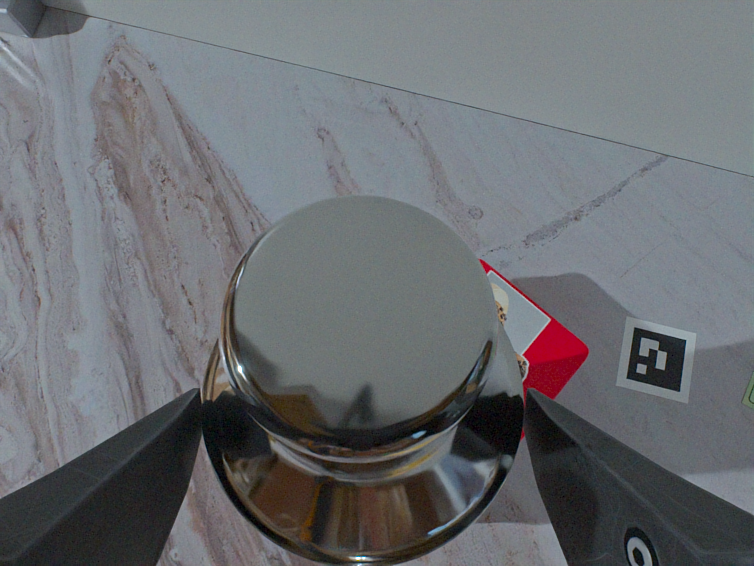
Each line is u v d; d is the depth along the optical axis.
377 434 0.070
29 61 0.374
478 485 0.113
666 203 0.345
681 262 0.336
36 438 0.312
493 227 0.342
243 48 0.369
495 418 0.115
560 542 0.106
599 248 0.338
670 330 0.325
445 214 0.344
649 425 0.312
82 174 0.352
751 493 0.303
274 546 0.298
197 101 0.365
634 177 0.350
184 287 0.334
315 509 0.105
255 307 0.077
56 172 0.353
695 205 0.345
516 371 0.127
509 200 0.346
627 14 0.256
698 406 0.314
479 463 0.112
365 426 0.071
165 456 0.102
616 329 0.326
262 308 0.077
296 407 0.072
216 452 0.118
